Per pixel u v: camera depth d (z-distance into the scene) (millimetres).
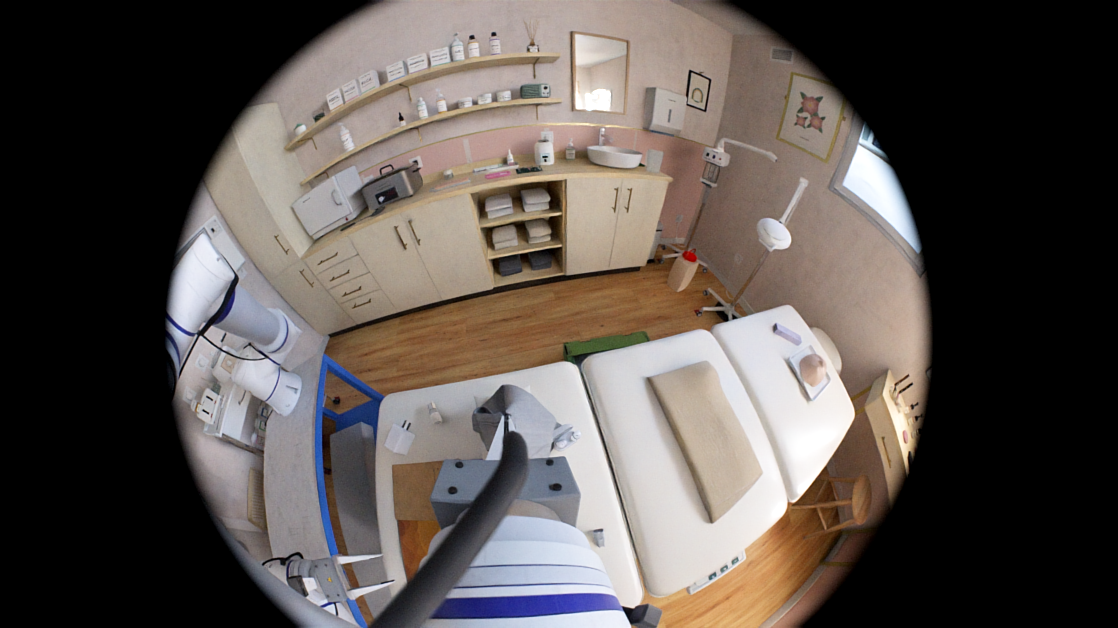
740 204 1223
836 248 558
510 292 1682
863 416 427
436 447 475
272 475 322
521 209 1281
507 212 1213
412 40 353
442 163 1114
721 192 1361
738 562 283
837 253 561
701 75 656
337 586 122
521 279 1588
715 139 1124
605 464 456
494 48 512
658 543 324
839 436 332
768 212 997
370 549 491
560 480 128
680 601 471
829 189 458
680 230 1965
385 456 452
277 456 372
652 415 506
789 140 535
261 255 642
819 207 578
